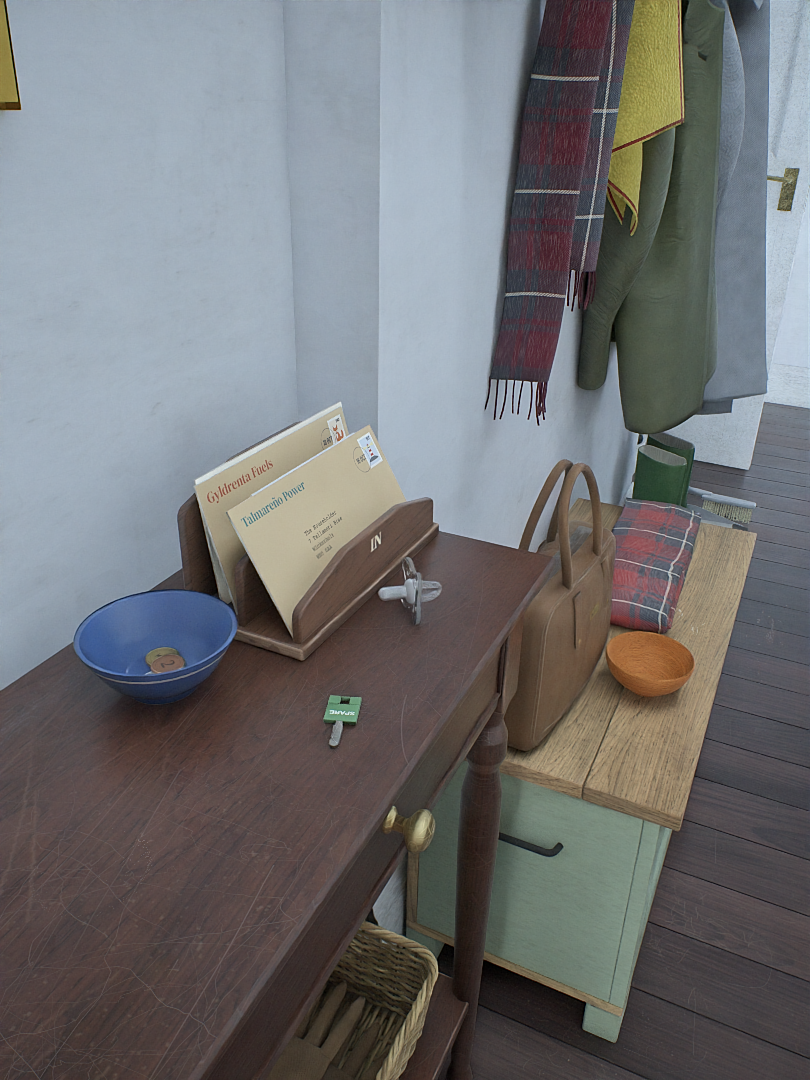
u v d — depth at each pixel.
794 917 1.428
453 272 1.027
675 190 1.522
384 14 0.765
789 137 2.676
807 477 3.105
